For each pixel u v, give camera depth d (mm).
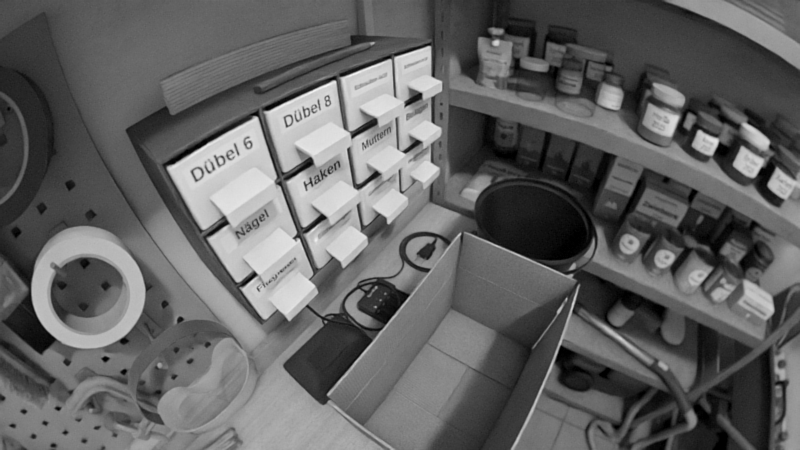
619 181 662
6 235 124
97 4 144
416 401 474
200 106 226
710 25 412
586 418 1059
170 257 317
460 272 518
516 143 1053
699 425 737
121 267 196
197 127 188
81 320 178
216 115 201
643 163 457
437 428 433
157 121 217
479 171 887
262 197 209
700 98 555
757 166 306
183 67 251
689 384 647
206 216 198
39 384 140
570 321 916
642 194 637
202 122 194
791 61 160
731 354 798
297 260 300
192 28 238
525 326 496
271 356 525
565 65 581
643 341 809
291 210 273
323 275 609
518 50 711
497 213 638
